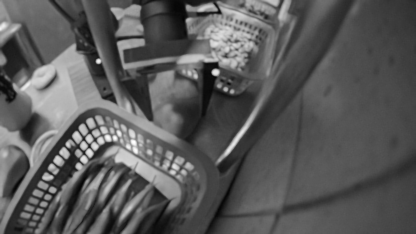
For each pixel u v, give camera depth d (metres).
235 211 0.172
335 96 0.073
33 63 1.437
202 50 0.169
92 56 0.293
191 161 0.194
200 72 0.201
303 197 0.070
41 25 0.894
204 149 0.283
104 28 0.142
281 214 0.082
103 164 0.223
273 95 0.100
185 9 0.170
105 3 0.123
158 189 0.245
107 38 0.153
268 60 0.281
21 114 0.259
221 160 0.222
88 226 0.177
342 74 0.068
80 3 0.197
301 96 0.138
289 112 0.156
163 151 0.217
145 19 0.170
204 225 0.223
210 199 0.164
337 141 0.060
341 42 0.071
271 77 0.097
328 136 0.070
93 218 0.181
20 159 0.217
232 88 0.311
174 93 0.341
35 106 0.328
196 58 0.168
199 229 0.220
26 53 1.282
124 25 0.499
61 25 1.066
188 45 0.168
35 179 0.171
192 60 0.169
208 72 0.179
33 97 0.343
